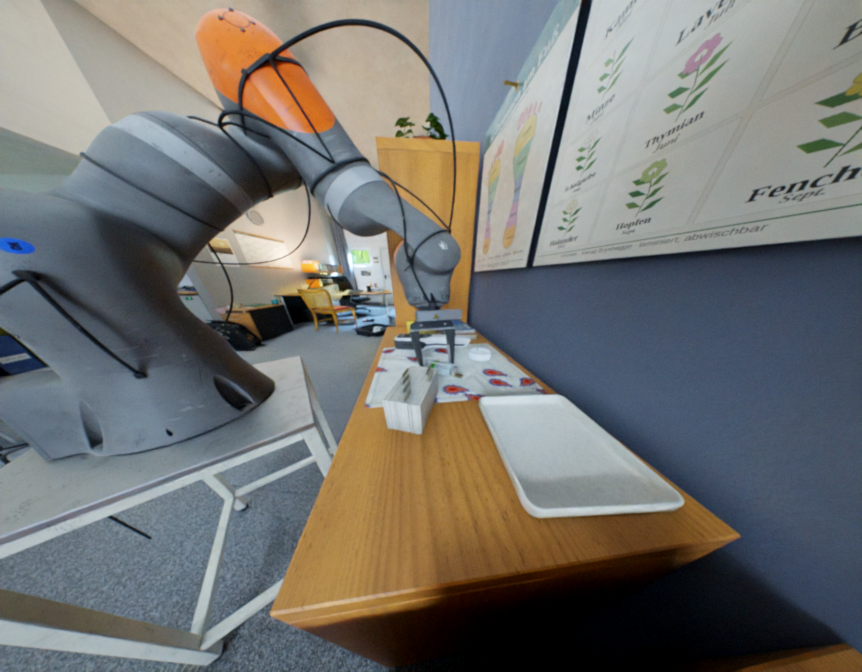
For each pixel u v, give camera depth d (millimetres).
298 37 215
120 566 577
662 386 220
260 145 327
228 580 548
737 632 178
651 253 205
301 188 3791
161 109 1960
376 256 5567
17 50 1280
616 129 229
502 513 176
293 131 277
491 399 320
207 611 437
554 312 376
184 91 2121
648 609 250
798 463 144
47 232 192
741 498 171
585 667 363
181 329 292
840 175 114
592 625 340
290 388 446
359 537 161
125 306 238
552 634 437
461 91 803
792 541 148
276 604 128
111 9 1552
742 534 172
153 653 335
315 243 4229
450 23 882
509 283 534
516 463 220
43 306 202
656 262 217
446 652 388
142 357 269
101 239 217
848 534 128
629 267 244
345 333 2996
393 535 162
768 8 132
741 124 146
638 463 207
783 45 128
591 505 179
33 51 1337
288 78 252
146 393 280
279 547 614
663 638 236
